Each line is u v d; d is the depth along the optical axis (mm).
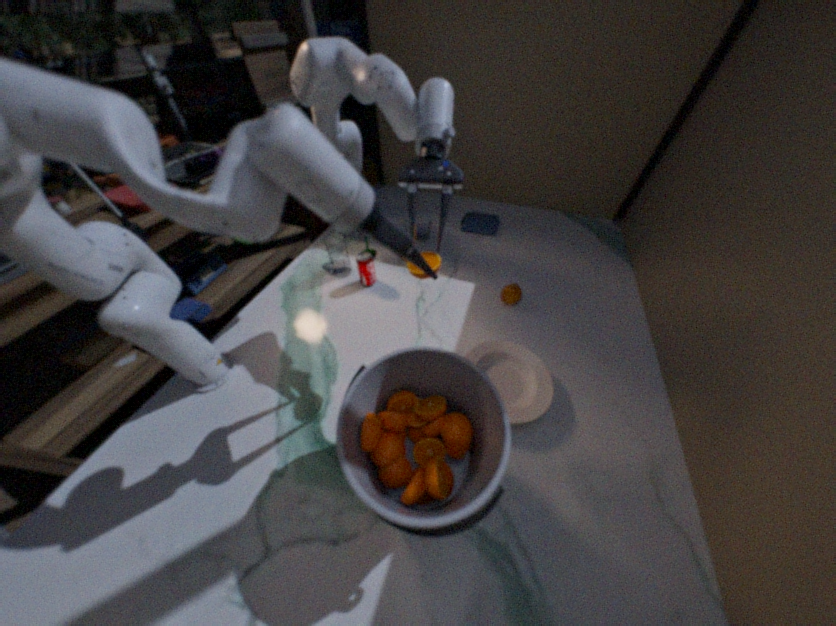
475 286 964
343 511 532
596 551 488
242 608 444
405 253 389
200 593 455
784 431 423
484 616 436
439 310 888
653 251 915
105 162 276
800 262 463
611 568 473
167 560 484
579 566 475
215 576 470
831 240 425
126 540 502
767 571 396
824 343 402
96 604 445
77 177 1263
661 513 524
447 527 368
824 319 409
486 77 1042
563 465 583
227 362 738
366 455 515
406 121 556
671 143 974
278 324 854
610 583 460
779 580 379
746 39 724
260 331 836
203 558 486
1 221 346
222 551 492
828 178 451
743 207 606
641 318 858
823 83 495
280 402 683
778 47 615
